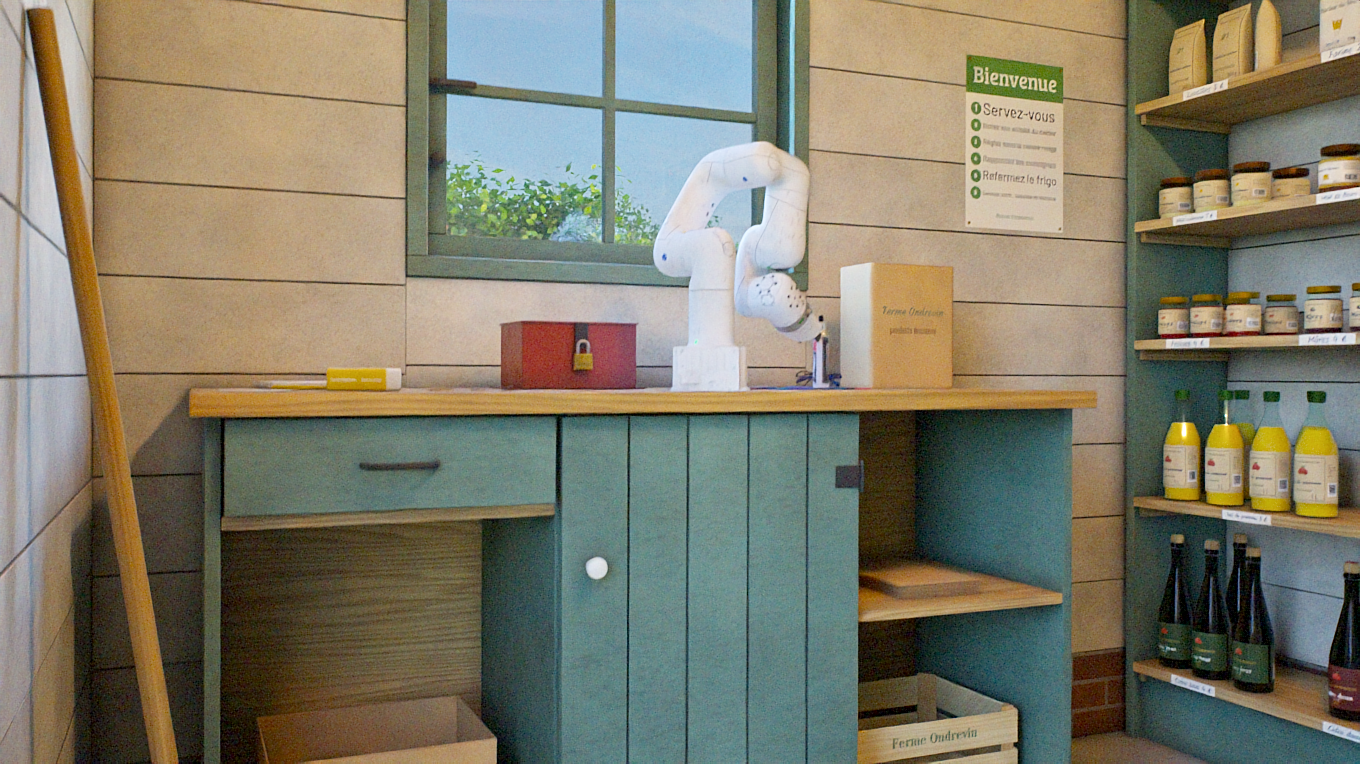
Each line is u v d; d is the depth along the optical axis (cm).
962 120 278.4
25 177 122.2
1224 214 266.8
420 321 227.1
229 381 213.3
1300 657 285.2
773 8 265.3
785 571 198.4
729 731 194.1
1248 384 299.4
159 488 208.7
